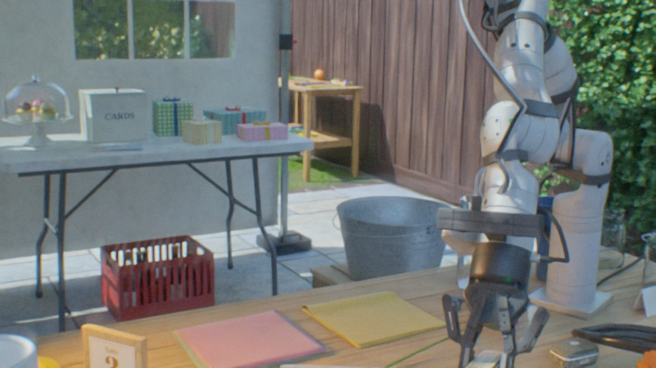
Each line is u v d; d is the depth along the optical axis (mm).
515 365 1239
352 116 6554
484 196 1024
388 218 2923
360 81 6408
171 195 4040
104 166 3052
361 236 2588
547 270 1514
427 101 5612
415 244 2556
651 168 3802
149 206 3995
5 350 725
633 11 3790
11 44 3521
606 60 4014
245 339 1300
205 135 3281
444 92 5428
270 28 4123
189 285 3349
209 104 4033
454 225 944
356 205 2876
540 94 1065
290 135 3569
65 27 3630
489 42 4985
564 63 1290
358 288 1578
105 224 3901
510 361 944
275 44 4156
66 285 3711
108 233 3917
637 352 1180
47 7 3561
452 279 1642
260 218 3513
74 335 1327
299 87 6059
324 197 5592
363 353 1274
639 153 3880
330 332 1357
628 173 3913
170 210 4053
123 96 3298
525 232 905
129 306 3231
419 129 5729
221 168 4139
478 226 931
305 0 7122
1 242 3674
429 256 2604
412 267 2591
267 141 3389
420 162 5754
